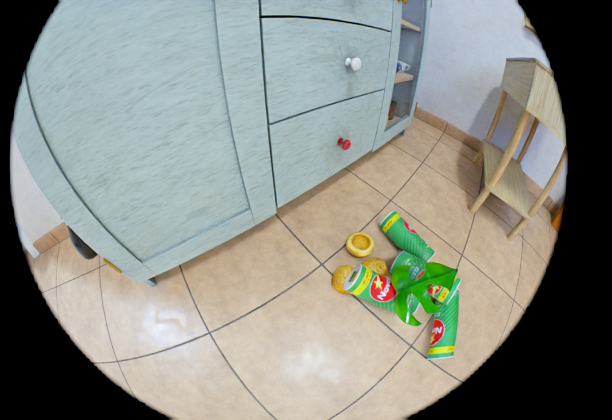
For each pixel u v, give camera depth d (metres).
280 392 0.191
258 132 0.334
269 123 0.340
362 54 0.392
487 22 0.426
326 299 0.371
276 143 0.372
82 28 0.089
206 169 0.310
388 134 0.712
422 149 0.825
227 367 0.233
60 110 0.112
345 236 0.507
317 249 0.481
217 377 0.208
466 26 0.555
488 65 0.554
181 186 0.293
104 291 0.302
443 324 0.219
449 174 0.671
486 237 0.399
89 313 0.220
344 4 0.288
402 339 0.256
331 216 0.565
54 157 0.121
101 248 0.215
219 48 0.220
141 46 0.158
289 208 0.596
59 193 0.136
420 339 0.240
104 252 0.222
